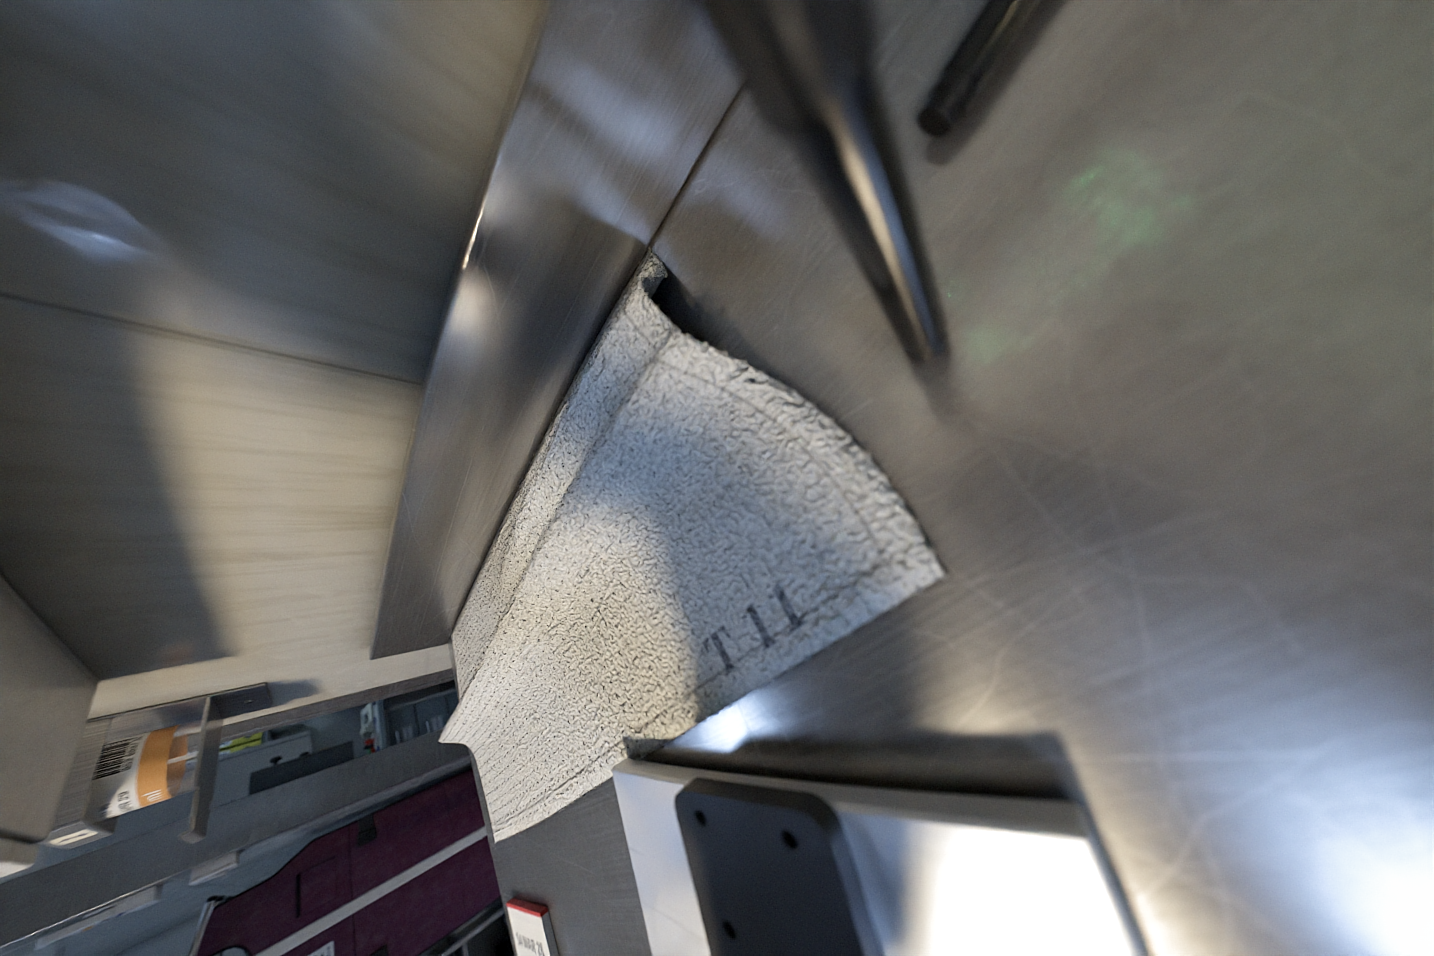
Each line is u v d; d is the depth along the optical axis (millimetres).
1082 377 82
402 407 219
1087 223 81
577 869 229
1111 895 63
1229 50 65
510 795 298
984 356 97
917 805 92
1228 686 64
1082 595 80
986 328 96
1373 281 54
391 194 143
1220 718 64
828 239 130
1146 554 73
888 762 108
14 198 95
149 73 93
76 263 111
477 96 134
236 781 1112
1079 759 78
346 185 134
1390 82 52
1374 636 53
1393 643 51
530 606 227
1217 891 62
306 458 209
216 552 222
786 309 142
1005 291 93
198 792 285
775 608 135
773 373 145
